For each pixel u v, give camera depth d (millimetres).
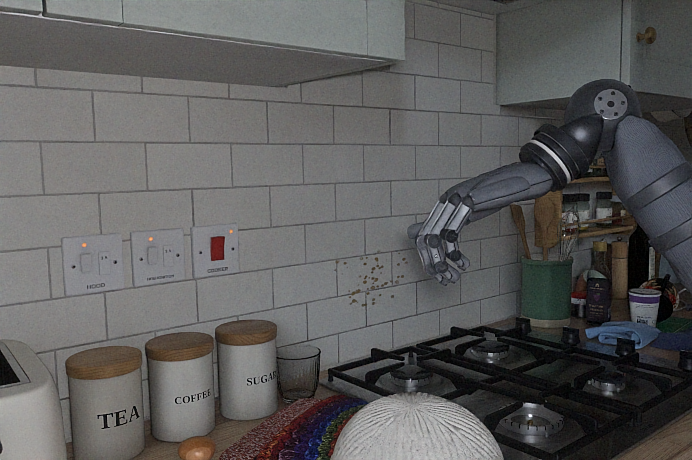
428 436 608
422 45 1326
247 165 1072
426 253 636
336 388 1088
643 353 1271
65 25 608
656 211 586
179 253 992
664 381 989
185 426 897
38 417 580
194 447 664
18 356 692
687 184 577
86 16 583
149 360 903
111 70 881
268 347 978
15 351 712
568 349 1212
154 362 893
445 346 1327
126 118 934
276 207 1116
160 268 974
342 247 1221
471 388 1001
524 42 1435
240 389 964
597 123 596
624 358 1093
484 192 595
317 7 752
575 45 1338
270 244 1113
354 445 634
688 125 1995
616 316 1580
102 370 813
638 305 1411
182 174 997
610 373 1071
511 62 1467
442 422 624
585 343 1329
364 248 1259
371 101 1244
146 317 975
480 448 615
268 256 1112
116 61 811
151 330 981
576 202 1763
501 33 1482
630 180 595
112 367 818
